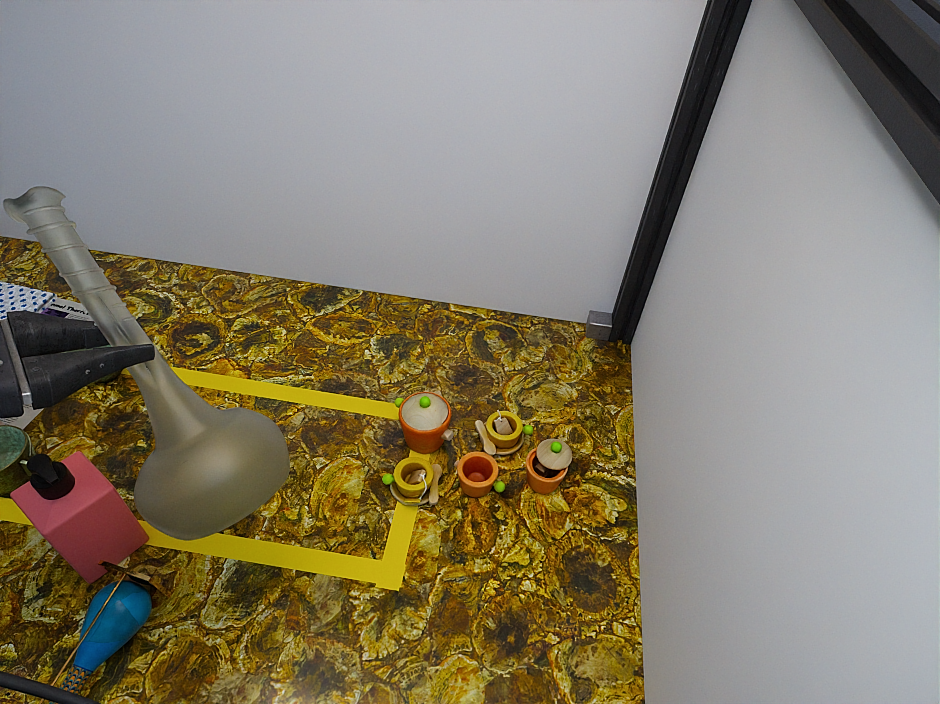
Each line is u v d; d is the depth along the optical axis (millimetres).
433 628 707
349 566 752
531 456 833
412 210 976
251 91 873
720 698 475
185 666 663
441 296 1098
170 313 1043
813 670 354
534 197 926
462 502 824
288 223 1032
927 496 283
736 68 687
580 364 1020
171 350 983
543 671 682
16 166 1033
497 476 857
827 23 376
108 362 484
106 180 1026
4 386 420
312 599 722
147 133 948
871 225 365
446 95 834
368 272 1083
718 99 742
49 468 618
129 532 722
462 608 725
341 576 743
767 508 444
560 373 1003
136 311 1041
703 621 533
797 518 399
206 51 841
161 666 662
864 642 312
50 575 722
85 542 675
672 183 843
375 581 741
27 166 1030
